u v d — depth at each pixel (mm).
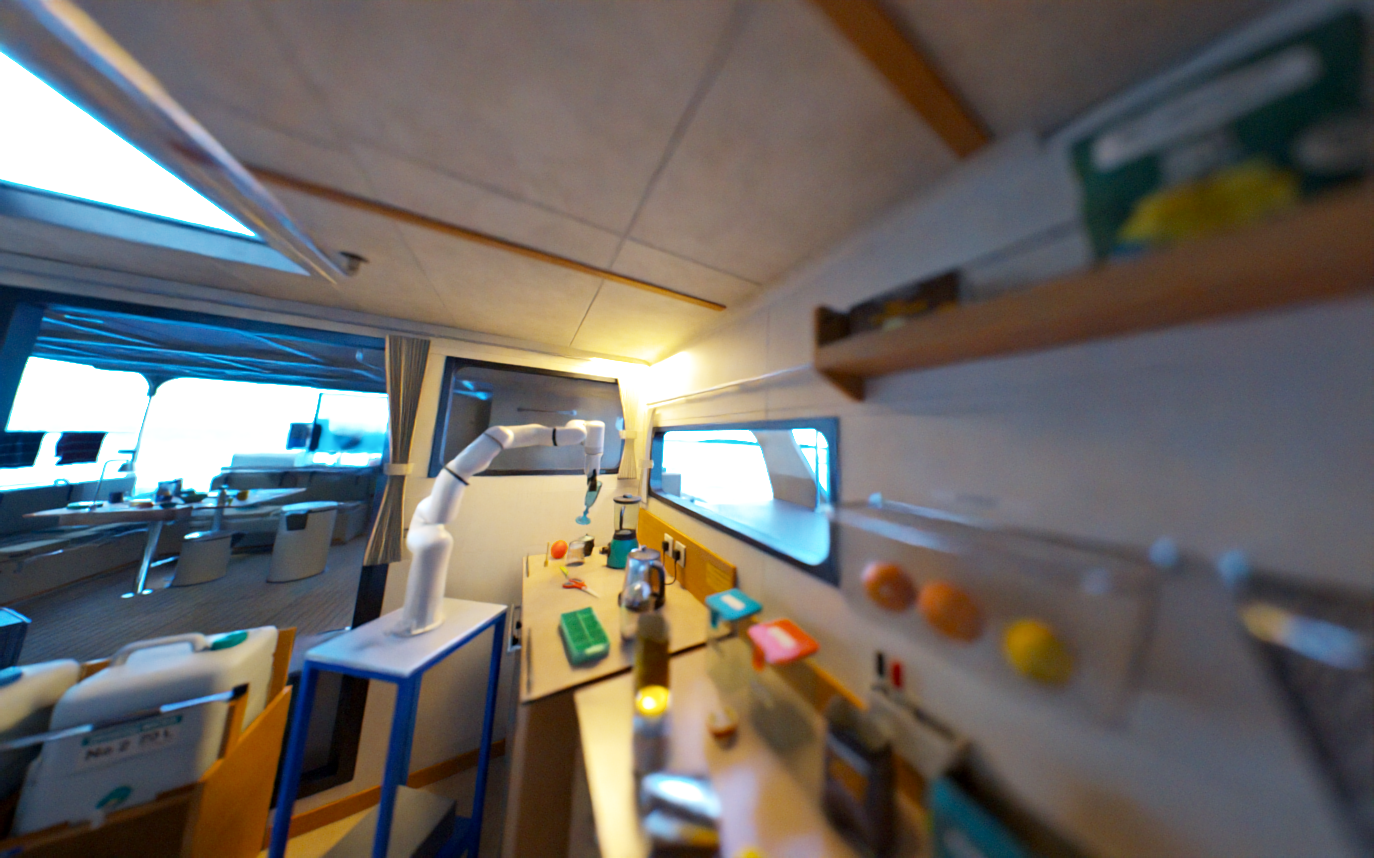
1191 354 352
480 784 1063
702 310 1162
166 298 1076
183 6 365
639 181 589
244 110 484
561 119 479
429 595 1006
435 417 1407
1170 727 340
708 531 1182
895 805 465
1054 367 443
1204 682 326
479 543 1445
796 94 432
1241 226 255
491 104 461
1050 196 465
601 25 368
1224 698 316
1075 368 426
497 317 1313
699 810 463
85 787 794
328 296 1166
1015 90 418
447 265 915
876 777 454
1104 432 399
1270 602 302
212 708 900
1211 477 334
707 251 799
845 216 659
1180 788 332
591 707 685
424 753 1293
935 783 369
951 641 418
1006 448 478
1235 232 257
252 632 1053
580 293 1062
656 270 898
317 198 665
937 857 357
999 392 492
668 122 477
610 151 530
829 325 650
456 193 636
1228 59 351
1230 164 292
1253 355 322
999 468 483
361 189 636
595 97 446
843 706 554
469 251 840
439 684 1334
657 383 1817
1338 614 277
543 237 768
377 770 1223
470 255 858
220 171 604
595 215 684
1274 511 305
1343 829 267
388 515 1275
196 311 1106
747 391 1060
